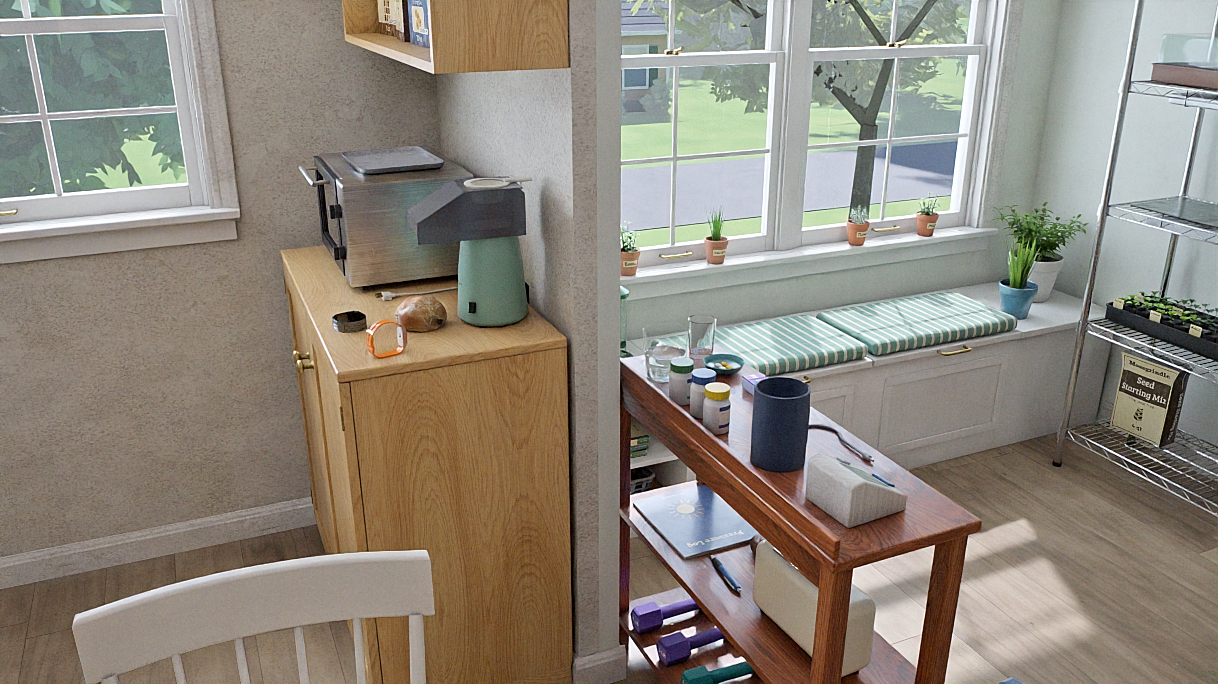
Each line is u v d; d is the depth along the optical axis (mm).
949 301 3381
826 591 1473
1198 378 3193
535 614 2149
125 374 2579
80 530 2666
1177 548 2804
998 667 2330
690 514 2182
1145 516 2970
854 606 1631
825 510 1548
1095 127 3417
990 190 3604
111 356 2550
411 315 1956
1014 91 3508
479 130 2350
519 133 2080
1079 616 2512
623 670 2288
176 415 2671
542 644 2186
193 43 2376
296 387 2784
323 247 2567
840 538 1481
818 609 1501
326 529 2604
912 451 3232
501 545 2052
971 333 3160
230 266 2599
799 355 2915
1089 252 3521
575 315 1936
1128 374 3145
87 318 2495
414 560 1190
